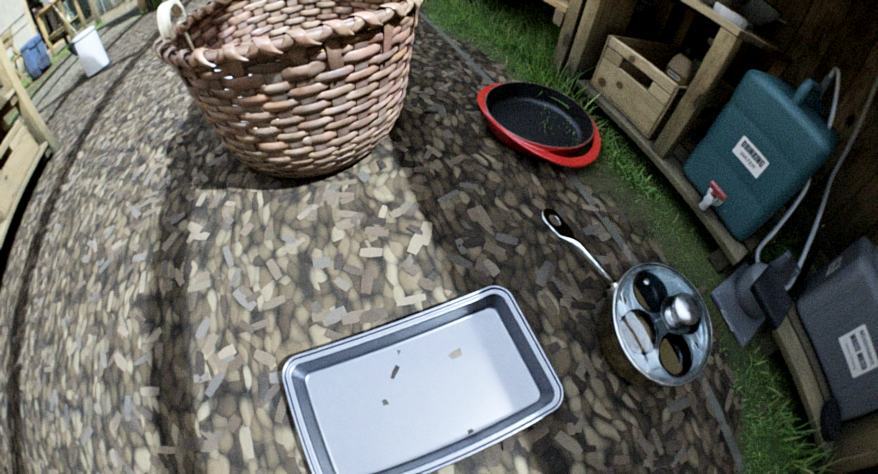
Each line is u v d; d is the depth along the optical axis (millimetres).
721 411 382
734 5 404
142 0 1587
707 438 357
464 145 683
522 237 558
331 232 531
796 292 461
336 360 401
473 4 1133
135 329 379
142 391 323
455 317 455
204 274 458
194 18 408
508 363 430
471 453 326
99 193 529
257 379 381
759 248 513
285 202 559
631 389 413
